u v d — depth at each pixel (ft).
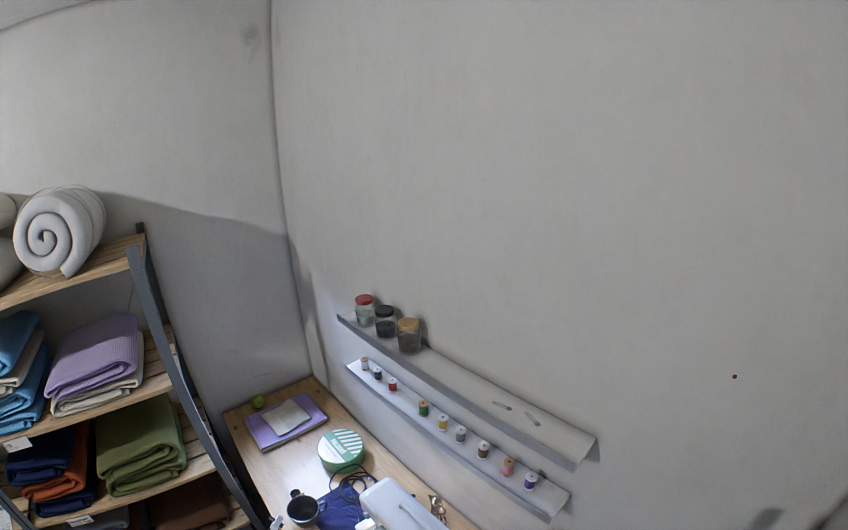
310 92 3.372
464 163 2.092
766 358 0.975
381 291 3.255
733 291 1.084
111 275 3.329
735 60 0.808
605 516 1.814
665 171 1.219
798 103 0.643
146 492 2.659
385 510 2.550
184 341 4.190
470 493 3.030
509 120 1.758
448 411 2.934
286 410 4.791
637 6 1.036
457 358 2.646
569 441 1.794
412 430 3.562
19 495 1.637
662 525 1.455
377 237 3.066
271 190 4.596
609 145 1.386
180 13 2.973
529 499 2.031
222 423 4.822
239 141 4.092
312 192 3.893
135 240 3.082
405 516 2.490
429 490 3.605
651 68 1.113
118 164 3.100
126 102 2.941
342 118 3.015
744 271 1.030
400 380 3.444
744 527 0.971
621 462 1.677
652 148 1.235
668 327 1.362
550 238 1.774
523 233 1.902
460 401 2.257
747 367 1.056
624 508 1.686
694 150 1.091
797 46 0.533
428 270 2.641
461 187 2.167
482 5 1.620
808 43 0.477
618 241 1.480
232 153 4.076
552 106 1.542
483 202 2.064
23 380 1.757
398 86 2.340
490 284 2.195
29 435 1.636
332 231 3.731
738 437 1.090
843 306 0.625
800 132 0.680
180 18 3.002
